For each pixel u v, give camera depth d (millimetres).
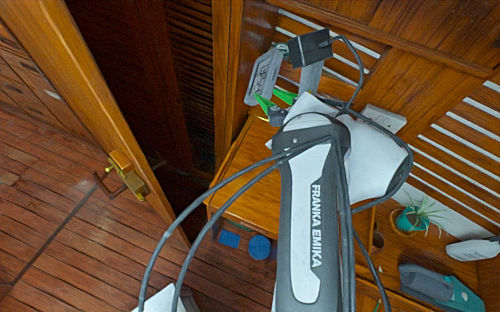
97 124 530
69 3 685
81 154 1634
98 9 660
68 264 1295
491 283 937
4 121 1687
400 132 886
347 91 834
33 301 1193
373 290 917
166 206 643
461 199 961
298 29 853
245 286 1350
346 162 288
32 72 1133
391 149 323
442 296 851
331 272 209
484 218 965
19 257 1281
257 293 1340
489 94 672
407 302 887
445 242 1058
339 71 882
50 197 1461
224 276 1363
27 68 1108
